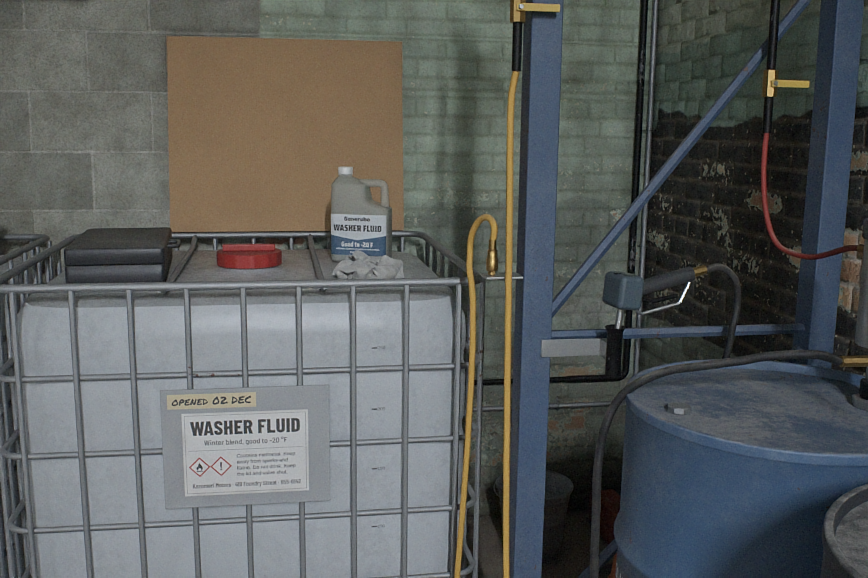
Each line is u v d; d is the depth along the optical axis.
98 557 2.161
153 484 2.152
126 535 2.163
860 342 1.629
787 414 1.610
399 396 2.221
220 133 2.993
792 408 1.645
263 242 3.177
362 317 2.180
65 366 2.071
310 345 2.158
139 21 2.970
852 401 1.677
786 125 2.437
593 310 3.429
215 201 3.000
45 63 2.945
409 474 2.265
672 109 3.154
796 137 2.389
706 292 2.925
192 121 2.977
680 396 1.714
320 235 3.071
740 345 2.712
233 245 2.545
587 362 3.463
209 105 2.984
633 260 3.381
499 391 3.423
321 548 2.256
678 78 3.101
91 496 2.132
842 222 2.076
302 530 2.207
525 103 1.931
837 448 1.438
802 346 2.145
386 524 2.276
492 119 3.232
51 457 2.079
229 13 3.015
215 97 2.987
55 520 2.143
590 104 3.284
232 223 3.012
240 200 3.013
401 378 2.215
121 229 2.648
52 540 2.149
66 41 2.944
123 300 2.121
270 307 2.149
